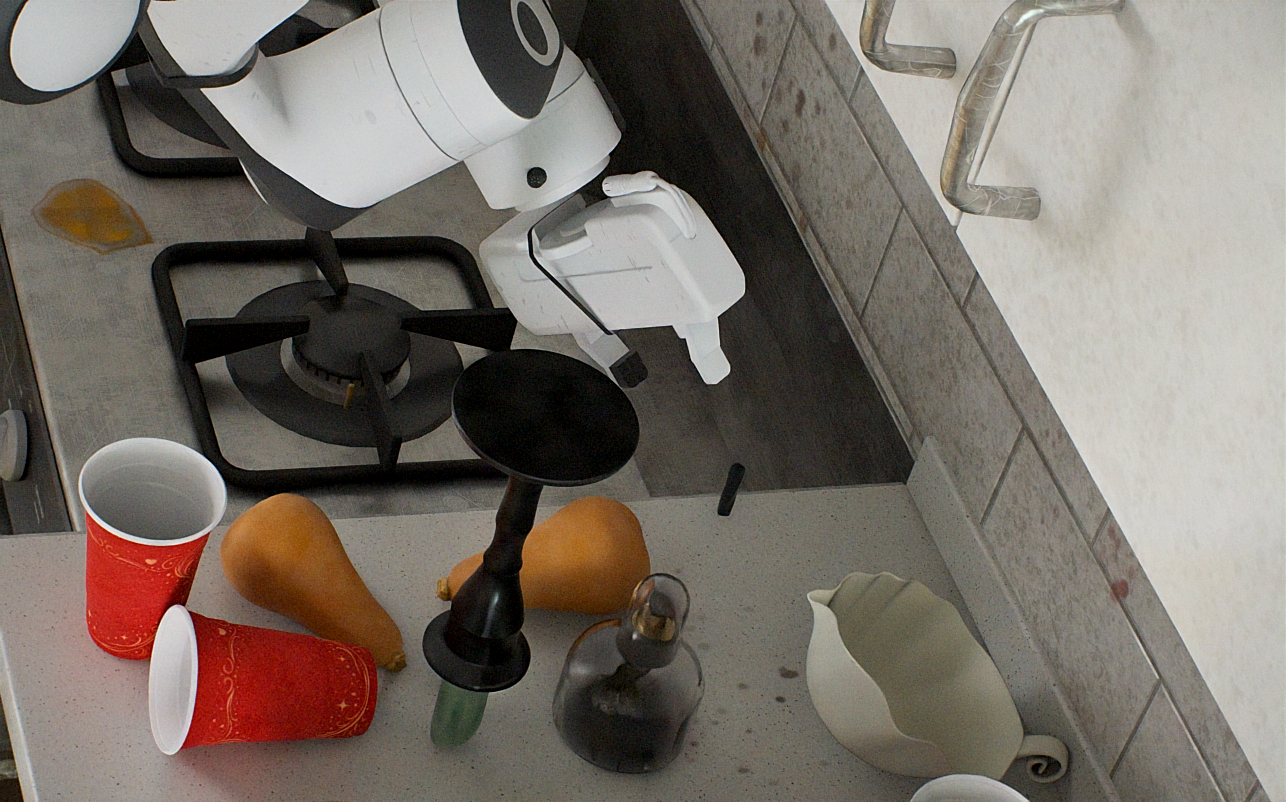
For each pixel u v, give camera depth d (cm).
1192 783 162.4
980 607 182.8
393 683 169.0
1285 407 97.0
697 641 177.1
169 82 153.3
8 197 196.6
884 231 193.8
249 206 201.7
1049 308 110.9
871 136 194.9
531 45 164.0
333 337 190.2
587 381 152.8
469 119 162.9
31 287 190.8
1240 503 99.7
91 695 163.0
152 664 163.4
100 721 161.8
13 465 186.9
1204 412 101.5
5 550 169.2
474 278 200.2
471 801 164.1
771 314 209.5
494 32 161.8
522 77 162.9
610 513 173.5
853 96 197.0
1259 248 98.0
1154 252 104.0
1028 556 178.3
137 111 206.3
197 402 185.3
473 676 159.6
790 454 207.6
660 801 167.4
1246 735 99.9
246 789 160.9
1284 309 96.8
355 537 176.6
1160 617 164.9
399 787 163.6
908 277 191.0
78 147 202.0
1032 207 111.1
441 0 162.3
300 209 165.8
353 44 163.8
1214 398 100.9
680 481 213.8
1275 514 97.8
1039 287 111.6
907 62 115.8
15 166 199.0
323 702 160.8
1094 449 108.4
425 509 184.8
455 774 165.2
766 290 210.1
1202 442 101.7
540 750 168.0
